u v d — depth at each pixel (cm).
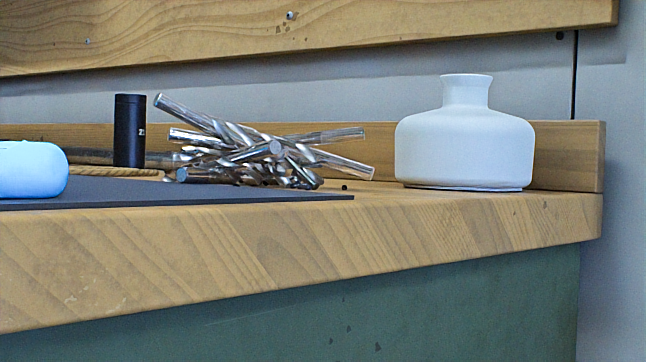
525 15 67.6
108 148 97.4
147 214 28.1
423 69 77.0
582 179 62.7
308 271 35.1
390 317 42.2
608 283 65.0
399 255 40.7
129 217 27.4
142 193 34.9
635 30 63.6
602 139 62.5
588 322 66.1
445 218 44.1
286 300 35.6
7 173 27.1
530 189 65.7
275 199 35.5
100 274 26.6
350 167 50.3
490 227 48.4
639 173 63.3
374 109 80.9
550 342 59.0
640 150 63.3
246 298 33.6
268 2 88.0
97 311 26.6
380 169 75.8
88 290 26.3
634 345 63.6
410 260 41.5
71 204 27.4
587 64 66.2
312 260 35.2
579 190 62.8
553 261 58.7
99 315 26.7
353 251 37.6
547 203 54.8
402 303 43.1
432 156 56.7
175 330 30.7
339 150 79.1
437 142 56.5
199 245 30.0
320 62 85.7
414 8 75.1
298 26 85.0
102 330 28.0
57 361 26.7
